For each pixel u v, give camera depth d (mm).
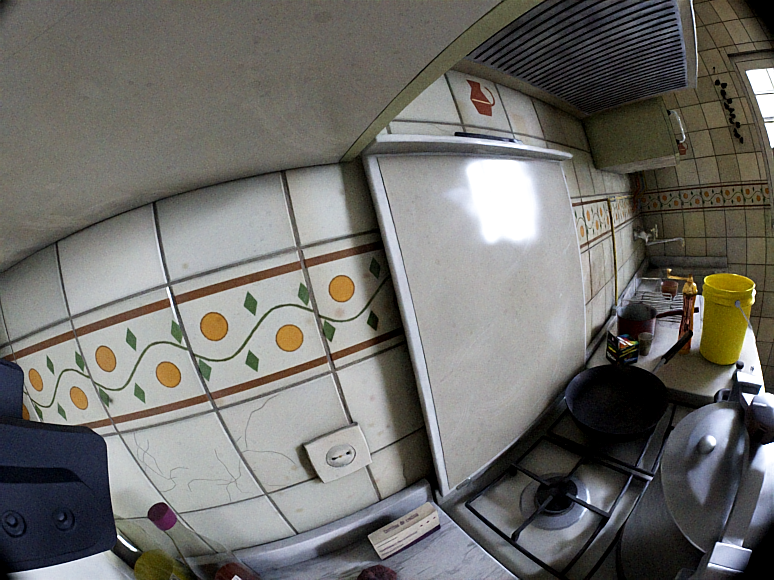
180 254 230
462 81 383
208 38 65
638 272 919
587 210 596
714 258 637
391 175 304
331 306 301
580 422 358
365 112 183
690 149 624
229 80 99
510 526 272
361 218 314
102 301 190
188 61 73
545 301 440
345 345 310
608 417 363
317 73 119
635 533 102
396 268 308
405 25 89
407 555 262
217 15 55
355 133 221
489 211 373
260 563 234
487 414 378
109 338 193
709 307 297
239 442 257
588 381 481
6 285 109
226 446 250
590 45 237
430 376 328
